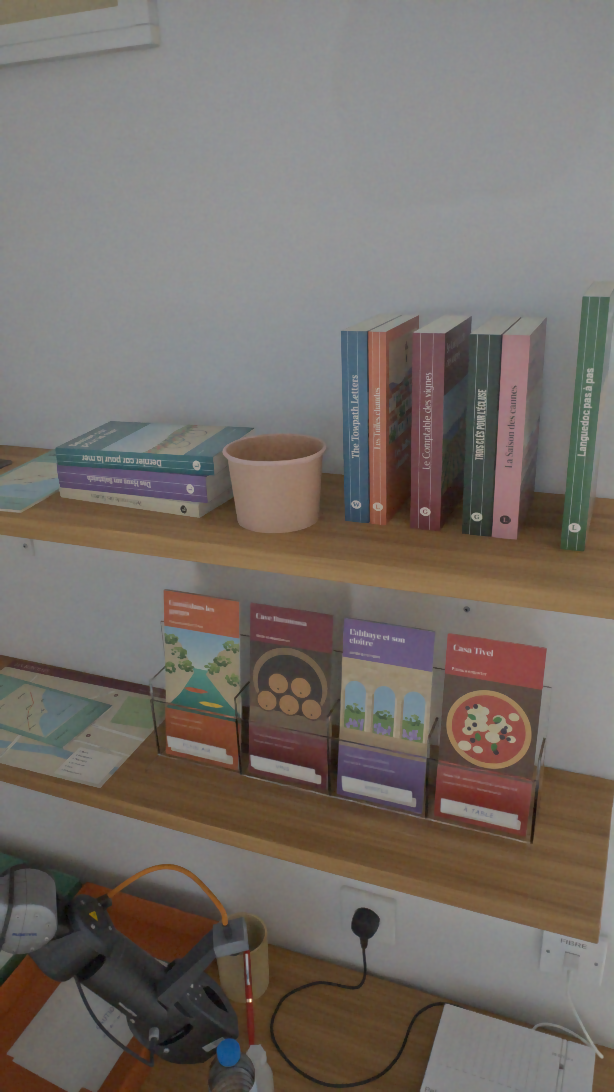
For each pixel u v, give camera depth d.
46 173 0.910
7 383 1.046
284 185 0.816
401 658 0.857
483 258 0.772
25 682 1.164
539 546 0.706
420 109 0.742
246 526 0.767
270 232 0.840
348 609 0.981
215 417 0.949
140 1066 1.040
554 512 0.780
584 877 0.798
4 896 0.821
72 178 0.901
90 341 0.974
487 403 0.685
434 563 0.682
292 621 0.898
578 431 0.656
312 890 1.192
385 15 0.723
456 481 0.792
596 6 0.662
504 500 0.712
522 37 0.690
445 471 0.740
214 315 0.900
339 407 0.886
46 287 0.968
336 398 0.883
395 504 0.788
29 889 0.835
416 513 0.748
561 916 0.756
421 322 0.817
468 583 0.659
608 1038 1.087
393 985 1.176
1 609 1.213
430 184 0.764
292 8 0.750
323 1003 1.154
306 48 0.759
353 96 0.760
